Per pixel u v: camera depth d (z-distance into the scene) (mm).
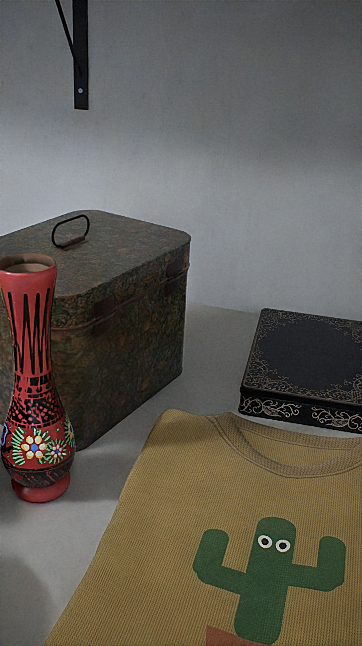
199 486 573
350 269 929
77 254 674
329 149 866
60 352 605
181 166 937
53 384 556
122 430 698
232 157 909
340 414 707
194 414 681
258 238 949
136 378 715
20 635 466
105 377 661
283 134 876
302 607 462
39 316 513
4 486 609
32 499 584
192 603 459
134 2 858
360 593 472
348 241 912
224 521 533
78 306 589
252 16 823
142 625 441
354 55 808
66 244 689
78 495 603
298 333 843
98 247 696
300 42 820
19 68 944
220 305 1014
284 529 533
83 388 633
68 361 611
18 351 528
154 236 736
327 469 606
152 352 730
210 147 912
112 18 875
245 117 881
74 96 933
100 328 627
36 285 494
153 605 457
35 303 503
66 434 571
